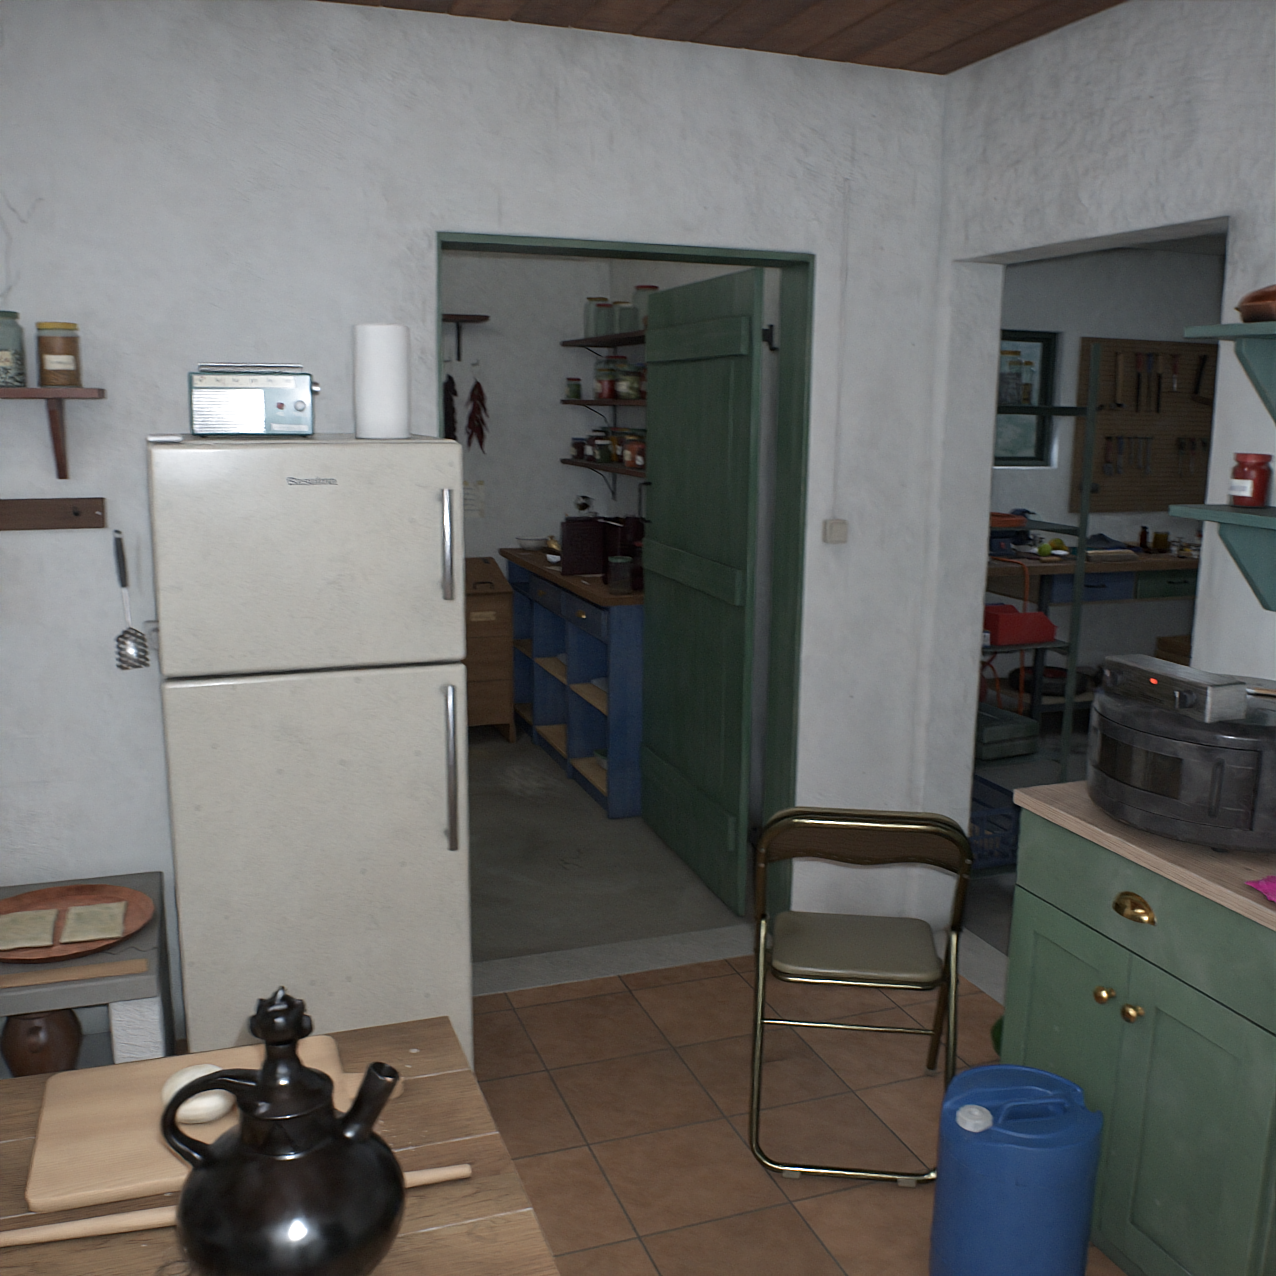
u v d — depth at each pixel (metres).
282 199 2.808
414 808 2.494
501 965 3.532
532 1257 1.212
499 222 2.989
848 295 3.349
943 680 3.628
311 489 2.307
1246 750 1.980
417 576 2.408
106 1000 2.418
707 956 3.610
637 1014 3.266
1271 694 2.205
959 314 3.419
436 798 2.506
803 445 3.387
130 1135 1.370
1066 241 2.935
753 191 3.200
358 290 2.905
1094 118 2.796
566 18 2.880
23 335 2.675
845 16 2.833
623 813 4.823
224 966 2.418
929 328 3.454
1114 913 2.193
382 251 2.907
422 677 2.449
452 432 5.836
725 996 3.373
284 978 2.465
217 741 2.333
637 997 3.361
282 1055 1.084
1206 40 2.467
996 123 3.138
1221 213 2.475
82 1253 1.196
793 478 3.455
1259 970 1.883
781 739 3.619
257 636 2.323
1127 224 2.721
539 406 6.049
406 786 2.479
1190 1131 2.046
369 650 2.402
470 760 5.567
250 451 2.256
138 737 2.922
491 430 5.989
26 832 2.872
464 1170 1.329
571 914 3.905
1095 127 2.795
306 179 2.818
